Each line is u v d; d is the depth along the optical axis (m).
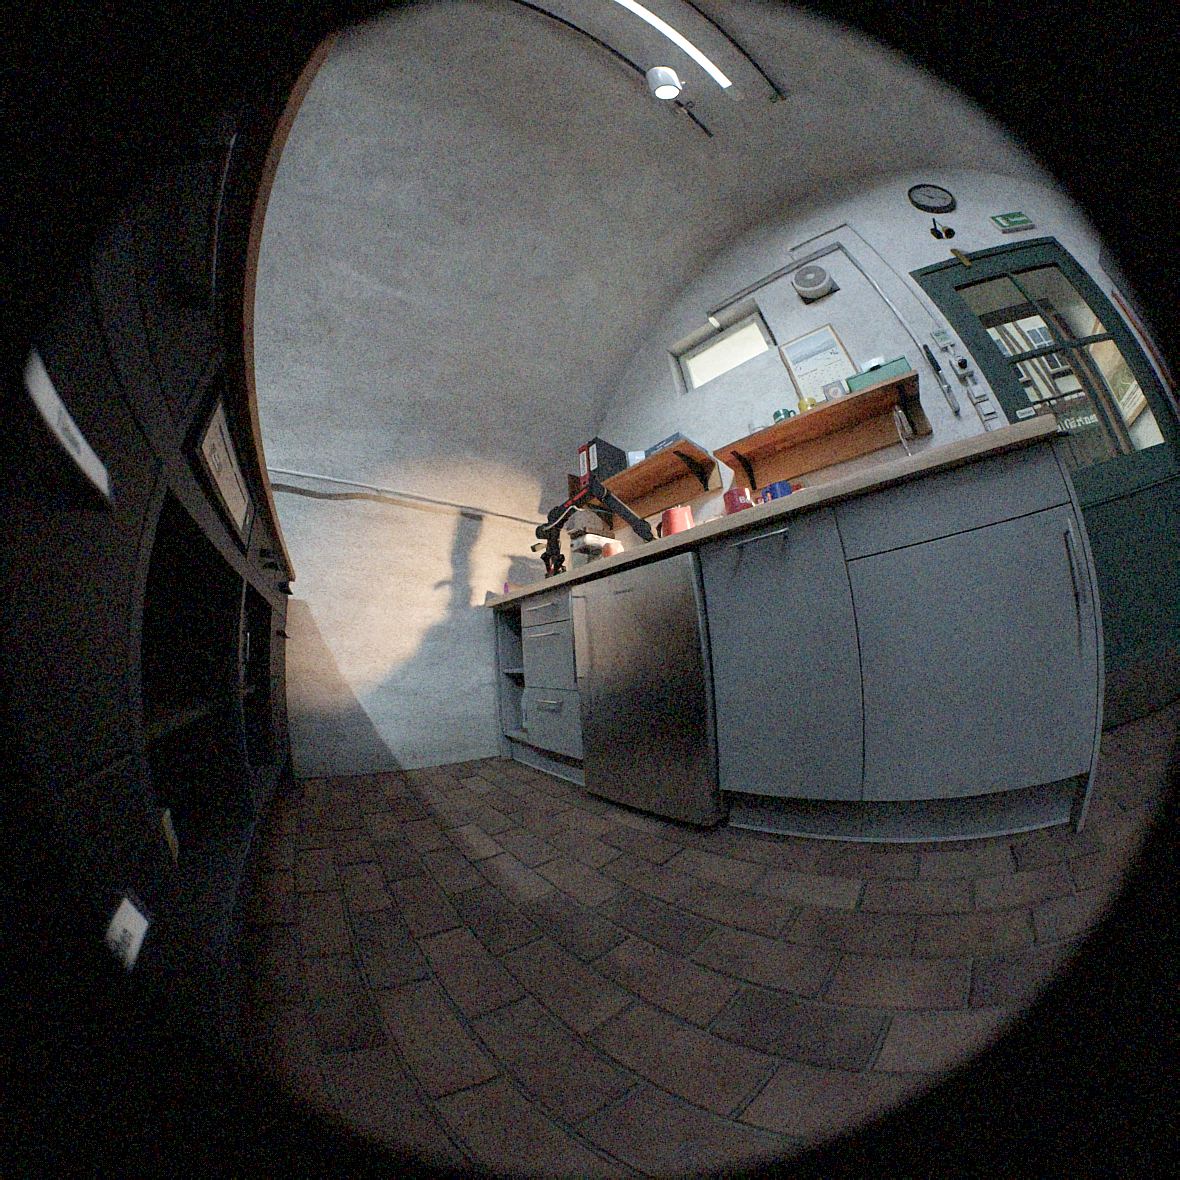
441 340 1.456
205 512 0.275
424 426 1.623
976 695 0.424
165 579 0.366
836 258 1.047
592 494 1.446
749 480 1.450
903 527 0.584
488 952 0.399
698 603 0.943
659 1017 0.243
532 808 1.133
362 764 1.340
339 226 0.791
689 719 0.913
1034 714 0.305
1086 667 0.215
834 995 0.190
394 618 1.622
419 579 1.737
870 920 0.315
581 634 1.285
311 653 1.302
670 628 0.996
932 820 0.458
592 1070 0.148
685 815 0.871
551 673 1.470
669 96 0.512
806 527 0.762
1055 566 0.301
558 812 1.086
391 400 1.461
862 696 0.627
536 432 2.043
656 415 1.930
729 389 1.569
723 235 1.466
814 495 0.714
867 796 0.560
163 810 0.181
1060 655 0.276
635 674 1.076
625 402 2.138
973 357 0.671
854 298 1.029
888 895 0.355
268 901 0.330
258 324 0.844
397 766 1.458
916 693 0.529
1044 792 0.247
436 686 1.710
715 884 0.593
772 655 0.801
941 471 0.516
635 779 1.025
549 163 0.937
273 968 0.167
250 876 0.254
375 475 1.517
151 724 0.163
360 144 0.490
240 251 0.109
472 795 1.227
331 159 0.481
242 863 0.249
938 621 0.513
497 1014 0.248
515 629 1.971
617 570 1.258
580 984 0.328
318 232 0.749
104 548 0.080
